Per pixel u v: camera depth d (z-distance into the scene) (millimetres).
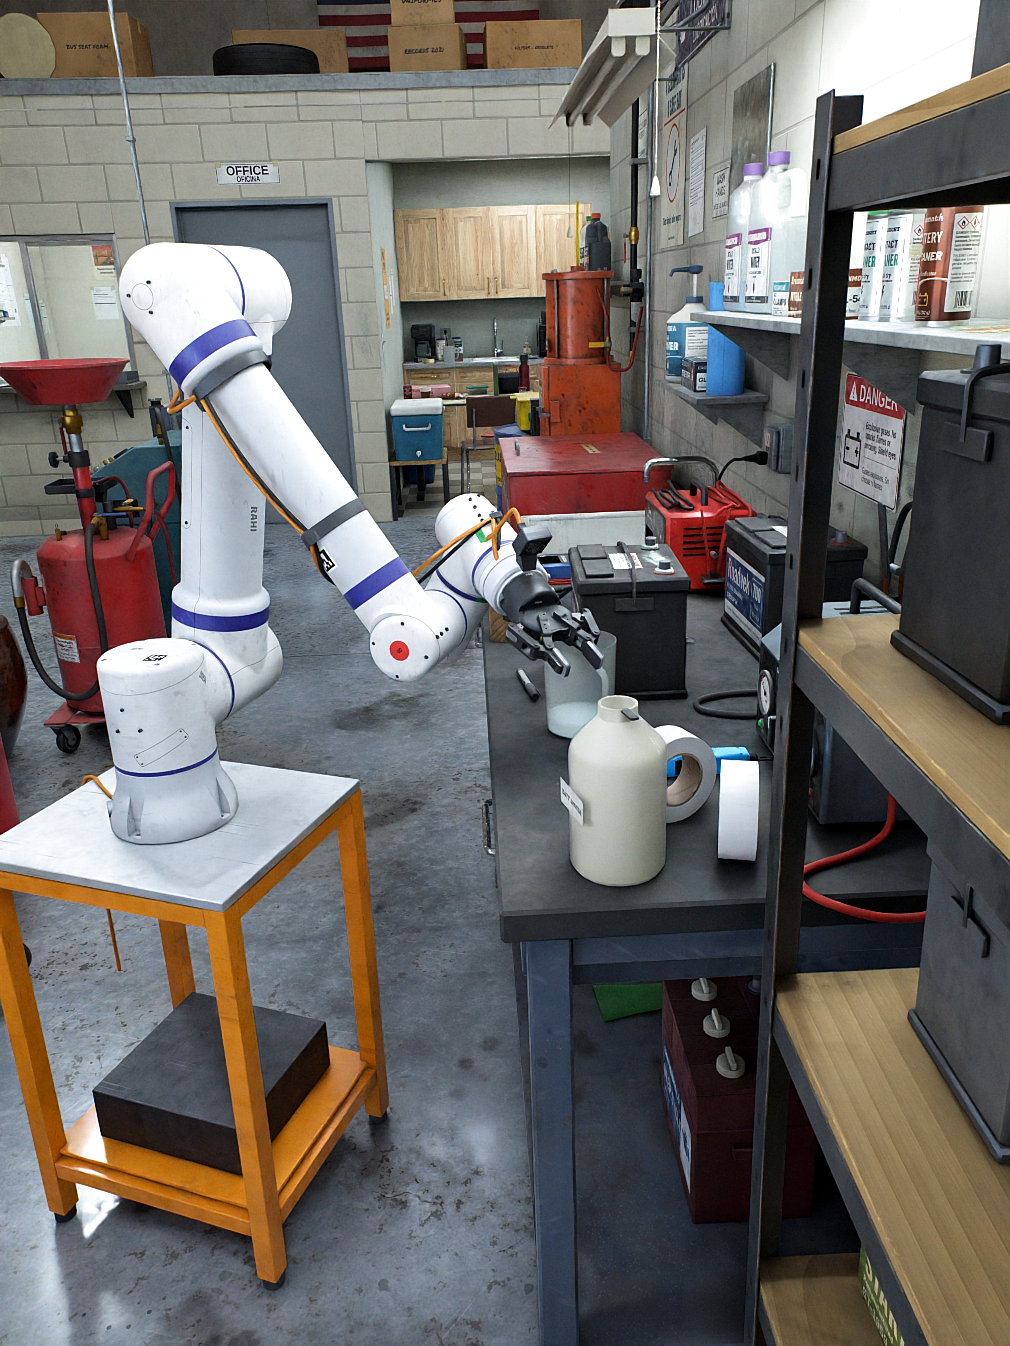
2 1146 2042
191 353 1389
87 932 2711
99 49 6657
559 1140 1264
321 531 1434
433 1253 1777
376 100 6528
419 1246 1790
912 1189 816
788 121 2355
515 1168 1938
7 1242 1837
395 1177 1928
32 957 2618
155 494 4087
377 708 4095
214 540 1650
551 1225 1310
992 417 685
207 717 1648
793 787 997
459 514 1562
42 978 2536
